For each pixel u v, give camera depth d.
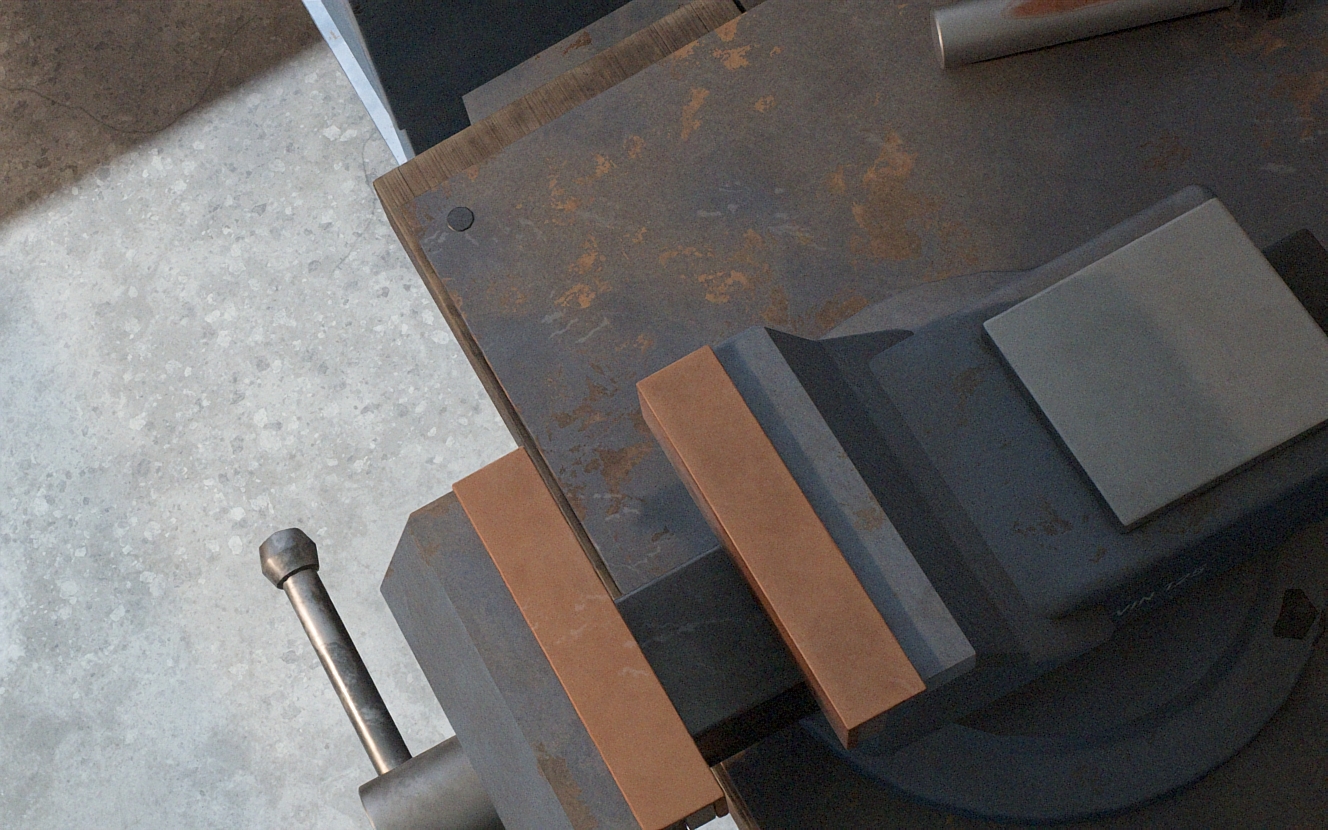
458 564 0.663
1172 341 0.670
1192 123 0.829
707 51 0.891
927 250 0.839
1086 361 0.675
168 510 1.876
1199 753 0.737
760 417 0.654
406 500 1.823
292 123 1.971
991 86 0.854
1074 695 0.739
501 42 1.223
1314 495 0.685
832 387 0.676
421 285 1.885
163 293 1.947
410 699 1.766
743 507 0.643
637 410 0.848
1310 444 0.659
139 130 2.010
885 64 0.869
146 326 1.941
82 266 1.978
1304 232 0.708
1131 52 0.844
